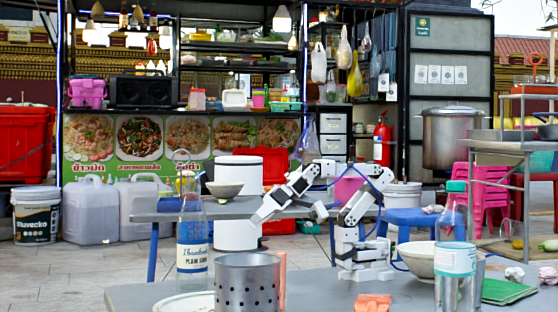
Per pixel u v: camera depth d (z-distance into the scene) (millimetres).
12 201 4686
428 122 5558
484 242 3418
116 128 5166
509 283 1415
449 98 5994
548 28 7558
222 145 5419
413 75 5927
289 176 1426
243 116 5469
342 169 1435
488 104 6122
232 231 4510
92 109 4826
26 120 5062
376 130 6000
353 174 1442
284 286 1235
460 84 6047
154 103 5067
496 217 5764
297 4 5790
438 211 3153
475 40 6082
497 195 5106
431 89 5973
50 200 4719
